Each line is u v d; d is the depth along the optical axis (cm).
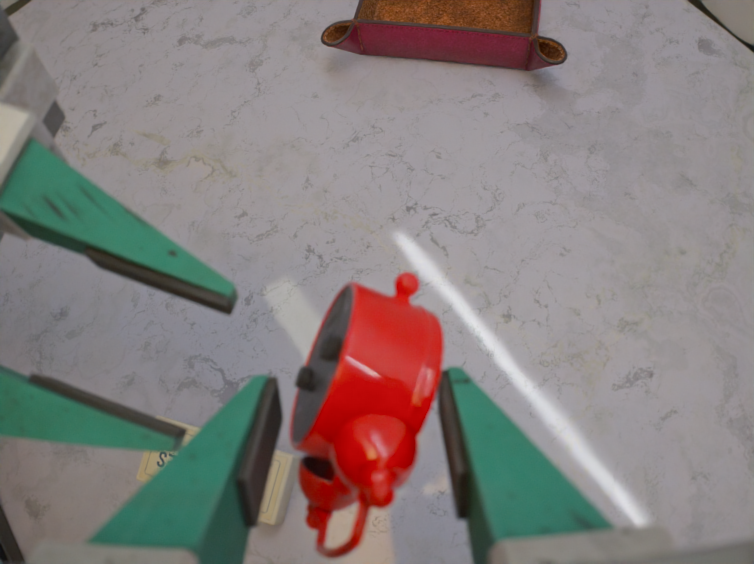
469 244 39.6
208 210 43.1
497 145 42.2
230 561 7.9
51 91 12.7
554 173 40.8
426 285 38.9
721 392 33.9
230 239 42.0
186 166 44.9
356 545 9.2
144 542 6.7
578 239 38.8
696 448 32.9
